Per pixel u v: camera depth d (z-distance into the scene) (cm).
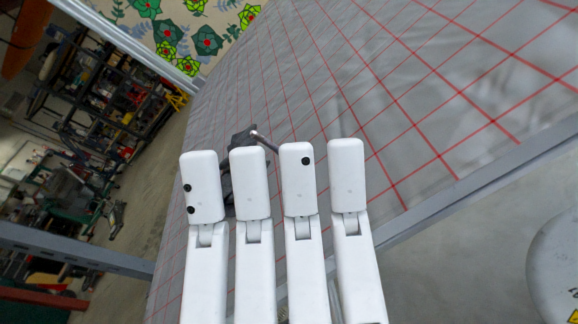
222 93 79.1
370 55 37.0
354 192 11.1
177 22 90.4
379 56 35.6
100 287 340.1
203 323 10.0
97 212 525.8
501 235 79.6
